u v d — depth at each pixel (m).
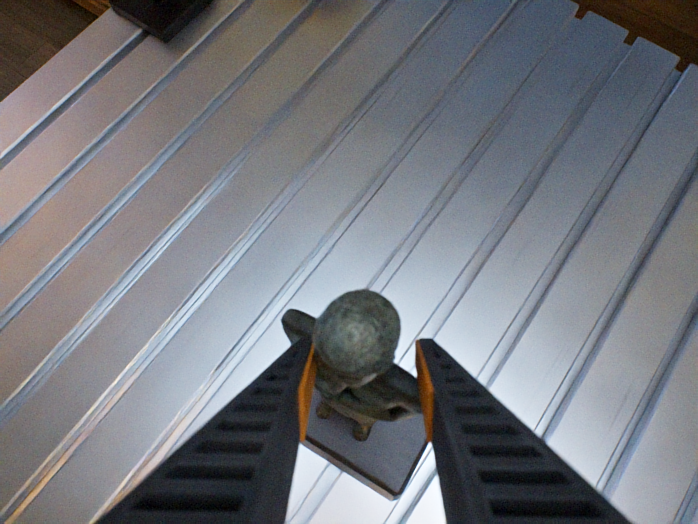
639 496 0.320
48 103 0.410
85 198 0.383
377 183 0.404
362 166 0.395
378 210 0.383
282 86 0.418
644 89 0.422
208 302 0.358
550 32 0.441
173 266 0.366
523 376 0.344
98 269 0.364
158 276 0.363
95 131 0.402
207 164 0.394
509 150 0.401
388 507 0.316
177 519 0.078
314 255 0.381
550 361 0.347
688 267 0.371
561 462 0.092
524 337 0.352
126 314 0.354
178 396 0.336
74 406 0.333
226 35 0.435
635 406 0.338
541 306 0.360
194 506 0.085
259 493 0.083
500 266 0.369
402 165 0.396
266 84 0.419
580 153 0.401
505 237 0.377
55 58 0.425
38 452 0.324
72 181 0.387
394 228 0.378
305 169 0.400
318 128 0.406
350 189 0.388
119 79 0.419
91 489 0.317
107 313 0.354
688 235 0.379
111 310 0.355
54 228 0.374
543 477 0.091
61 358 0.355
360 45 0.433
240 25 0.439
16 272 0.363
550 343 0.351
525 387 0.341
